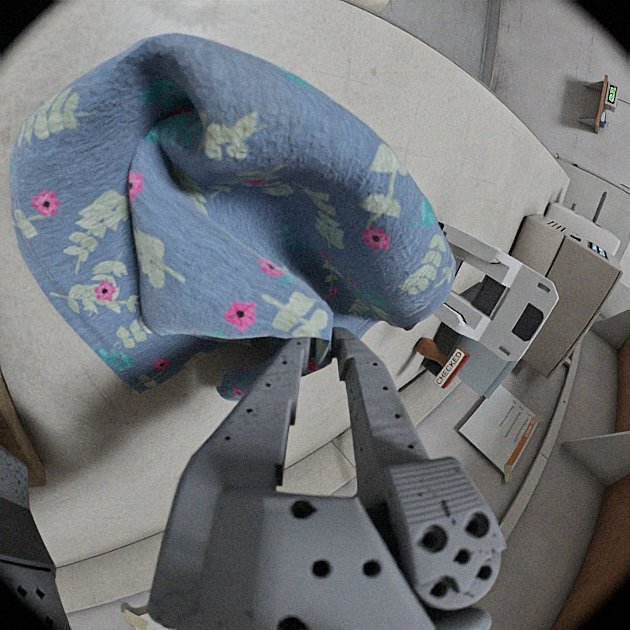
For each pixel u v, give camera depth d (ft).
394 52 0.340
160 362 0.432
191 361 0.482
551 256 1.340
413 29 2.742
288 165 0.209
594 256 1.085
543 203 1.729
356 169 0.213
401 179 0.228
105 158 0.183
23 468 0.189
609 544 0.568
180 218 0.231
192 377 0.518
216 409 0.624
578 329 1.294
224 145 0.167
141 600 0.611
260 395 0.233
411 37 0.330
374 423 0.222
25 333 0.253
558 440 1.344
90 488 0.481
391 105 0.417
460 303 0.727
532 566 0.747
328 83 0.330
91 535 0.582
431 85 0.431
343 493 1.171
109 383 0.395
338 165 0.209
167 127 0.198
